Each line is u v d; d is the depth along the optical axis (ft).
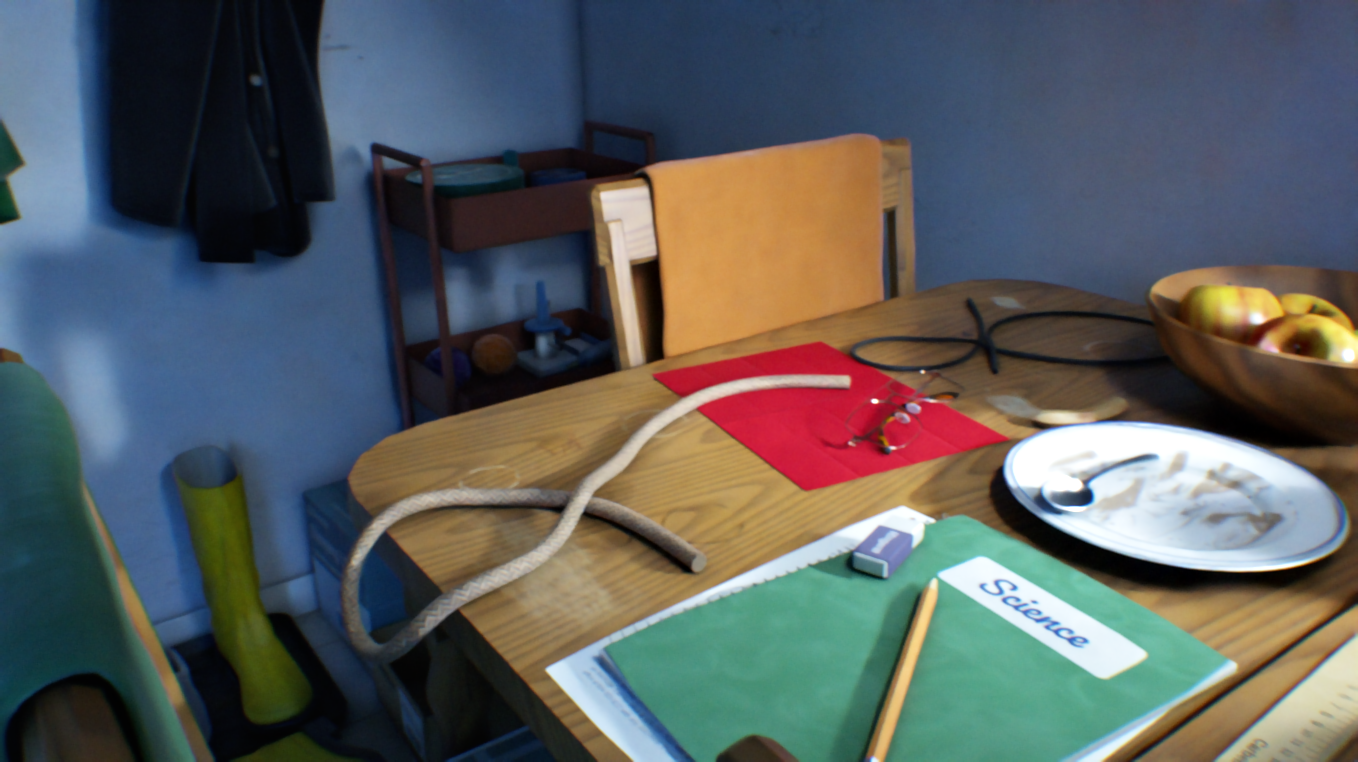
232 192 4.894
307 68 5.026
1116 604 1.880
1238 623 1.870
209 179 4.873
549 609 1.949
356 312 6.008
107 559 1.686
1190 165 3.465
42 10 4.771
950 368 3.050
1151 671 1.706
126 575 1.965
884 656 1.753
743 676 1.712
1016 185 4.029
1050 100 3.831
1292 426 2.499
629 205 3.088
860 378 2.983
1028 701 1.643
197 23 4.593
